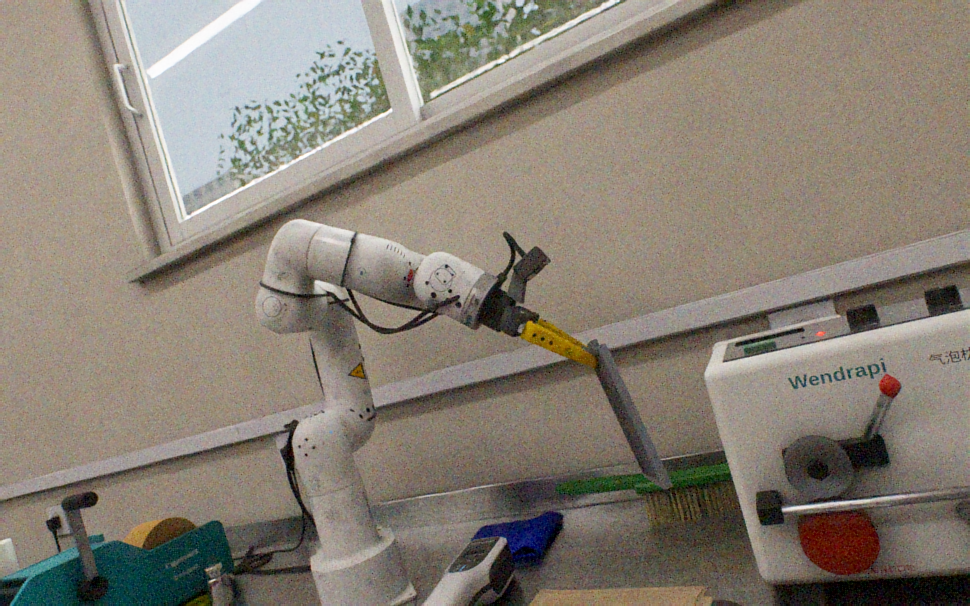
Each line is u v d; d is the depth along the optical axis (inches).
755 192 32.50
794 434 20.93
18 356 65.04
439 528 42.65
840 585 21.93
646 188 34.90
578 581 28.26
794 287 31.57
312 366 47.42
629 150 35.04
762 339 24.81
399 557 33.22
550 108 36.73
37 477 65.80
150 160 55.34
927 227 29.46
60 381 62.28
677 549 28.61
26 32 57.53
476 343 40.92
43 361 63.14
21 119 59.57
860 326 21.20
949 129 28.62
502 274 30.09
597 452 38.19
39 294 61.95
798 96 31.09
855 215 30.67
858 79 29.91
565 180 36.88
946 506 19.28
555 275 37.92
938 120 28.76
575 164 36.50
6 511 70.15
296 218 46.26
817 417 20.55
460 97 42.81
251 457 51.63
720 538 28.46
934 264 28.89
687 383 35.28
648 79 34.11
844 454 19.30
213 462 53.77
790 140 31.49
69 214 58.18
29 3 56.80
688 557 27.49
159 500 57.74
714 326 34.24
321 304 33.74
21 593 33.66
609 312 36.74
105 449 60.42
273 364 49.18
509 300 29.59
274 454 50.41
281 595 38.21
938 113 28.73
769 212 32.33
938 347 18.85
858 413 20.01
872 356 19.64
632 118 34.75
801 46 30.76
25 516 68.50
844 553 19.66
